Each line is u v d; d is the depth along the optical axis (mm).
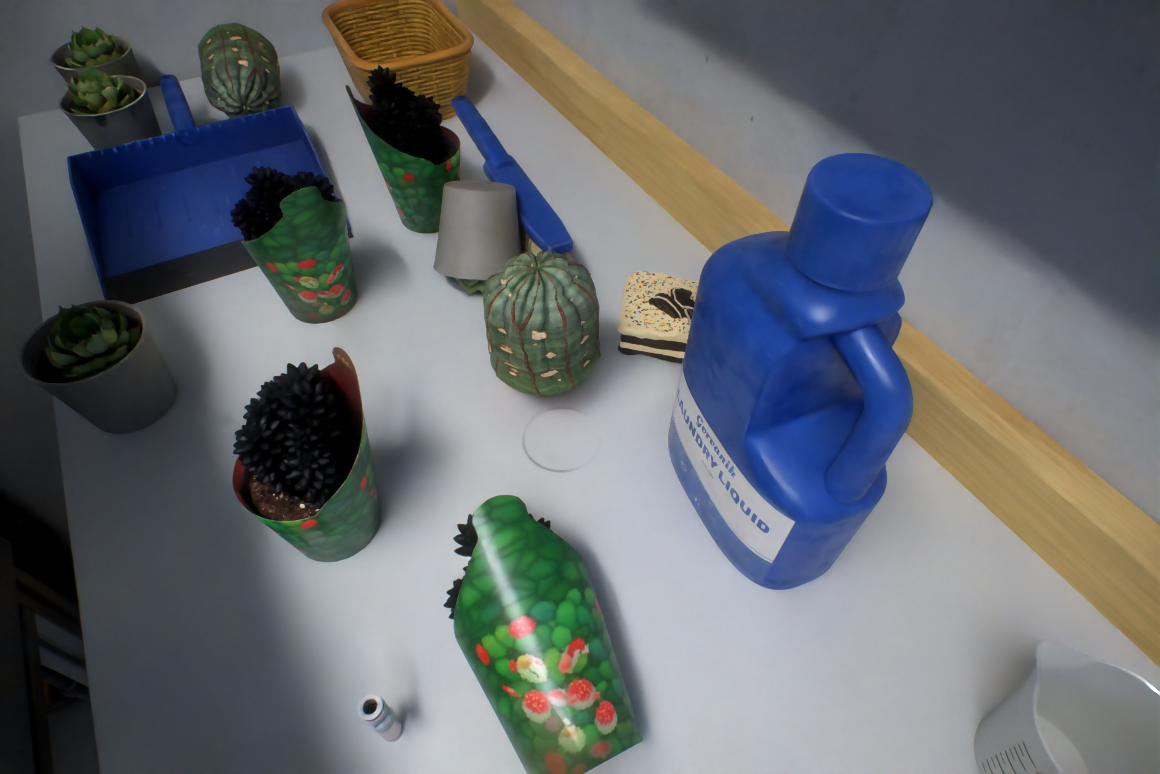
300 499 441
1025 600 480
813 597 479
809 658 452
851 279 316
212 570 486
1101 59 380
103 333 500
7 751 491
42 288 668
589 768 352
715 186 690
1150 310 409
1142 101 371
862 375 336
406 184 671
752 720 428
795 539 415
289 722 423
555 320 475
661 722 426
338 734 419
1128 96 376
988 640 462
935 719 430
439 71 812
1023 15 405
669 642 458
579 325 488
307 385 387
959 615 472
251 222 557
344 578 483
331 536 452
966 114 460
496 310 484
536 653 373
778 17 567
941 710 433
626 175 804
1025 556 501
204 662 446
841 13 513
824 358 363
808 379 373
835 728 425
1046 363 481
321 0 959
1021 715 365
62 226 729
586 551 499
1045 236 446
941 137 482
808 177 314
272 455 407
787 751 417
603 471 543
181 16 887
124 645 452
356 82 869
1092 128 397
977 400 518
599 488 533
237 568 487
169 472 537
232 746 414
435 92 832
